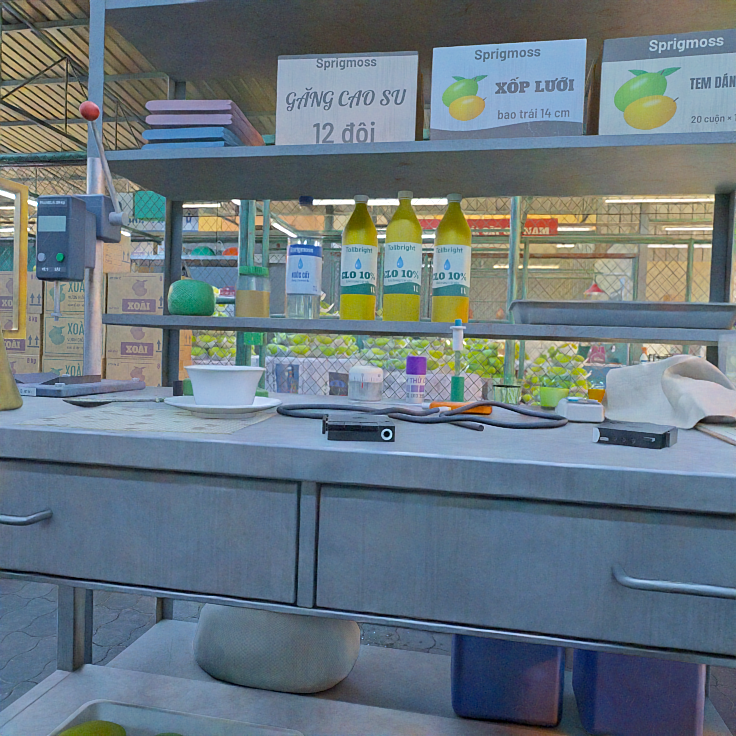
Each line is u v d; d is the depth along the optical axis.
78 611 1.273
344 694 1.353
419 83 1.272
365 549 0.572
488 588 0.551
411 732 1.100
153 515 0.613
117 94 9.693
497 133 1.191
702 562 0.516
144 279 3.618
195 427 0.663
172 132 1.317
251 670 1.334
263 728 1.049
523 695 1.249
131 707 1.096
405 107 1.231
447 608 0.558
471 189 1.431
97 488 0.625
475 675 1.260
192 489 0.604
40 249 1.035
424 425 0.758
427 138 3.536
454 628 0.558
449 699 1.348
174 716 1.079
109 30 7.990
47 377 1.075
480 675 1.258
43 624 1.887
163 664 1.452
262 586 0.593
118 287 3.650
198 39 1.408
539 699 1.245
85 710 1.089
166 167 1.338
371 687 1.385
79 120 10.582
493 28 1.316
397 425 0.748
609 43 1.153
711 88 1.113
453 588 0.557
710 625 0.516
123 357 3.662
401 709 1.304
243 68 1.548
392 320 1.302
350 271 1.346
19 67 9.023
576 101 1.161
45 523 0.637
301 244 1.365
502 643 1.251
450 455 0.549
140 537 0.617
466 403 0.917
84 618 1.293
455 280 1.303
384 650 1.557
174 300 1.416
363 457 0.562
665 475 0.512
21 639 1.789
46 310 3.753
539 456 0.557
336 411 0.887
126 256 3.885
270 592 0.591
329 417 0.660
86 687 1.206
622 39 1.148
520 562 0.545
